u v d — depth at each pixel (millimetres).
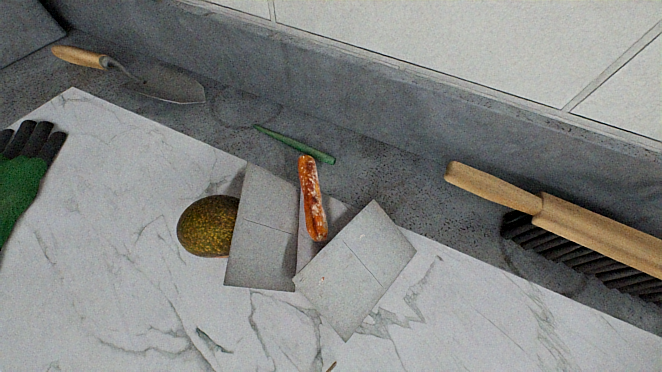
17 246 285
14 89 417
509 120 283
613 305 290
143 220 310
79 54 428
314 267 261
